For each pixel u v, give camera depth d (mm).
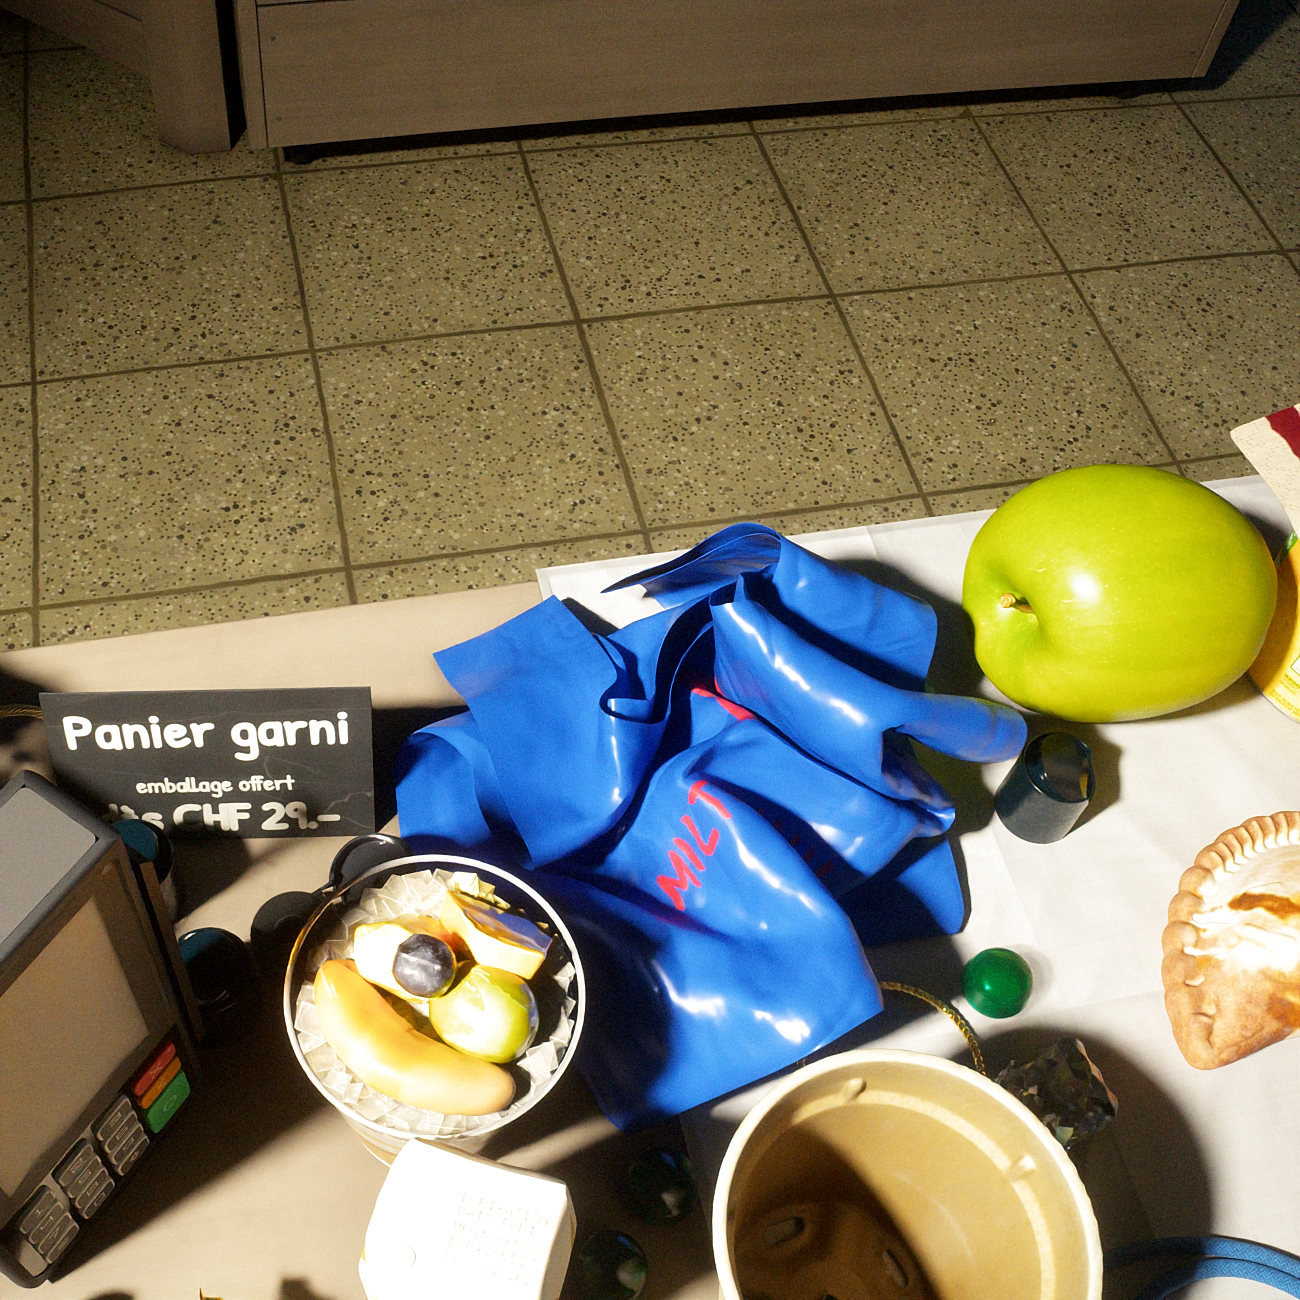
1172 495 492
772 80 1821
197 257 1763
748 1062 425
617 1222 442
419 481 1585
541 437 1628
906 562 587
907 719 446
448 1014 376
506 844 483
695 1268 435
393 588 1505
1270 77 2085
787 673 453
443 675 548
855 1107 399
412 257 1779
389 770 525
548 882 463
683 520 1572
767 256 1810
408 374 1671
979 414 1679
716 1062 429
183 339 1686
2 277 1731
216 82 1792
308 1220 438
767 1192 424
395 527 1549
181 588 1493
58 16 1828
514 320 1727
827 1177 433
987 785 531
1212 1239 439
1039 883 510
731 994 428
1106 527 485
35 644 1448
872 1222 442
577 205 1846
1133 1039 480
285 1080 461
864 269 1805
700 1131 458
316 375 1664
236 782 491
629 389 1674
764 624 458
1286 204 1923
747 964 437
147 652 548
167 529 1534
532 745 491
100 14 1780
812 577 487
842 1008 419
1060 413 1686
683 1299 430
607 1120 459
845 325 1749
